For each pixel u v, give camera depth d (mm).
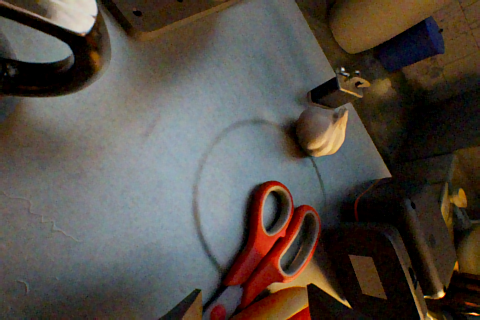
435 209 253
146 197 156
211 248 173
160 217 158
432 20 2103
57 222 128
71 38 70
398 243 192
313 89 273
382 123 2114
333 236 229
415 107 2674
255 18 256
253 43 245
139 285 143
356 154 313
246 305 169
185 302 90
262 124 228
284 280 190
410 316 193
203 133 190
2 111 107
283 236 201
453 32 2262
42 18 64
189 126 184
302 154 252
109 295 134
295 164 243
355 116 332
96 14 72
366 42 1856
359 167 310
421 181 255
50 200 128
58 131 137
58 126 137
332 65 1836
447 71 2438
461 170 1736
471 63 2301
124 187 150
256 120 225
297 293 169
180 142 177
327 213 255
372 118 2025
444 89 2530
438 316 298
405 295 192
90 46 74
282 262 207
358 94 265
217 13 226
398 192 237
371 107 2058
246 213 197
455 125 2009
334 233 228
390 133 2164
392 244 188
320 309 88
